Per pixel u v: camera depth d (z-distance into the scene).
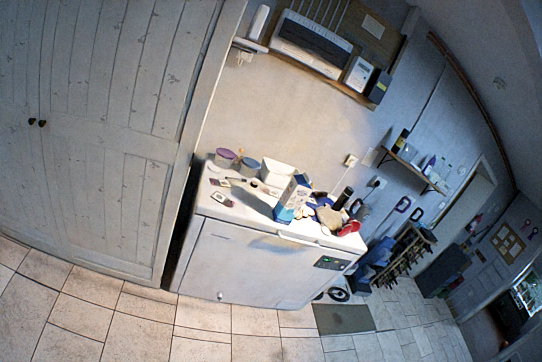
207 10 0.483
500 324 2.395
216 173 1.186
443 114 1.125
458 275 2.001
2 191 0.888
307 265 1.199
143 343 1.089
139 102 0.660
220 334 1.302
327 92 1.172
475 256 2.101
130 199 0.915
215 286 1.337
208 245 1.090
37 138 0.710
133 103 0.661
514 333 1.731
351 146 1.387
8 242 1.137
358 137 1.341
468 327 2.023
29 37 0.454
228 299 1.447
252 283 1.311
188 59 0.579
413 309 2.045
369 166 1.475
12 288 0.939
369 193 1.582
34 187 0.873
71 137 0.721
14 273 1.016
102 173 0.832
